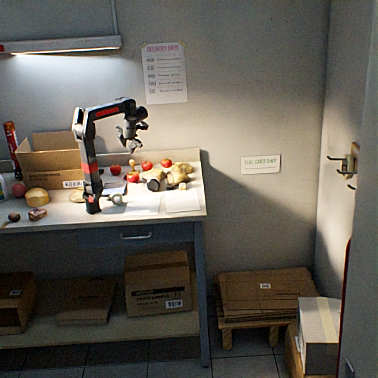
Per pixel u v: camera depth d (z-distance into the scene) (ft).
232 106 8.508
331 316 7.383
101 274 9.886
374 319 3.194
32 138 8.537
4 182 7.762
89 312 8.582
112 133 8.647
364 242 3.235
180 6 7.801
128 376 8.394
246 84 8.354
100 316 8.472
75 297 8.981
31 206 7.588
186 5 7.797
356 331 3.522
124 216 7.164
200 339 8.194
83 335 8.293
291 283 9.251
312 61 8.227
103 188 7.276
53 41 7.809
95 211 7.272
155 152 8.751
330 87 8.079
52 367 8.676
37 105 8.399
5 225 7.114
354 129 7.051
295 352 7.608
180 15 7.857
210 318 9.571
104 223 7.083
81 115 6.911
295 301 8.791
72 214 7.306
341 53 7.427
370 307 3.238
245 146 8.826
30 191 7.686
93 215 7.243
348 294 3.608
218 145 8.802
